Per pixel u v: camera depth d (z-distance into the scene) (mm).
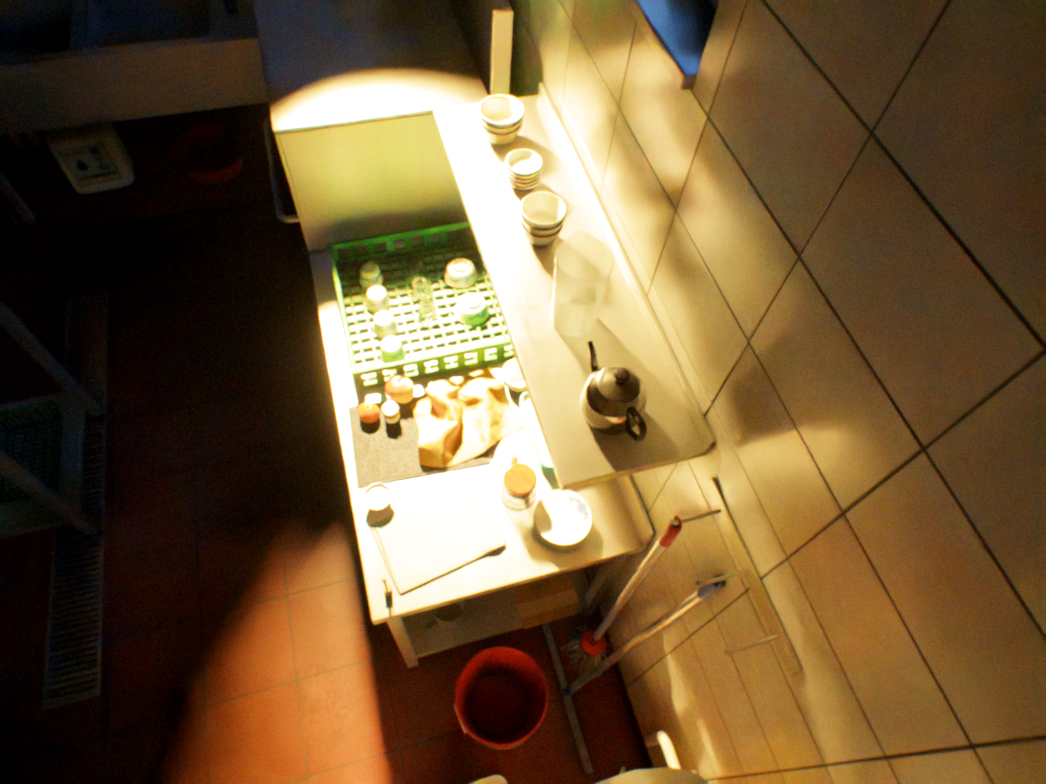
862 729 1022
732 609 1374
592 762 2285
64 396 2664
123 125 3682
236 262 3316
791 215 931
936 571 807
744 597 1311
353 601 2514
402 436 1924
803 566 1086
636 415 1241
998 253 644
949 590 793
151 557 2557
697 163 1142
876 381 838
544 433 1316
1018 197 613
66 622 2498
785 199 936
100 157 3352
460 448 1907
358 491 1836
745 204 1031
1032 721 719
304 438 2847
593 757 2292
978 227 658
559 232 1523
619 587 2140
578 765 2278
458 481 1867
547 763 2276
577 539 1750
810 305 931
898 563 868
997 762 777
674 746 1935
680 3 1192
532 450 1928
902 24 694
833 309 889
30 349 2388
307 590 2527
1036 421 642
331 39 2073
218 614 2465
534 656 2449
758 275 1037
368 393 1996
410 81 1989
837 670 1054
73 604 2456
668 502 1589
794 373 1000
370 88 1962
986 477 710
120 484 2699
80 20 2852
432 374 2027
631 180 1412
